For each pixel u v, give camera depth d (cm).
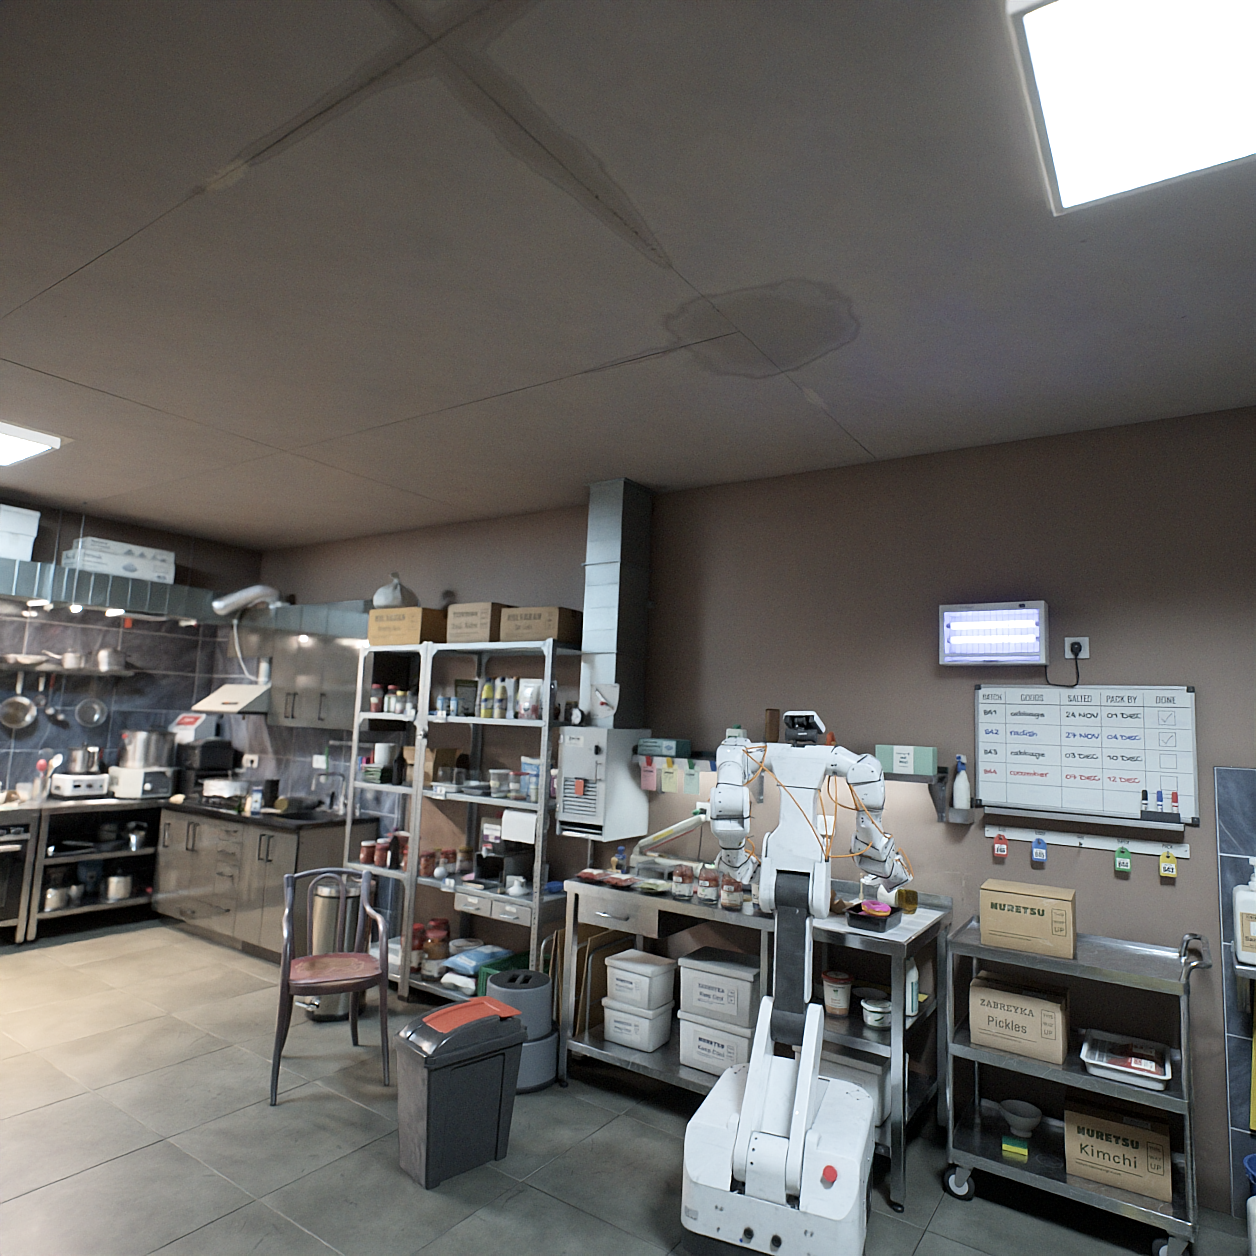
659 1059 330.4
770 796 382.5
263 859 502.6
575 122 167.9
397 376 299.7
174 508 520.0
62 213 207.0
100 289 244.7
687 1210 236.0
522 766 446.6
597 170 182.4
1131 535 311.6
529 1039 344.7
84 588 514.3
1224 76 143.7
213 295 245.6
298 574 622.0
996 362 268.7
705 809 399.3
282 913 485.4
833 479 383.4
